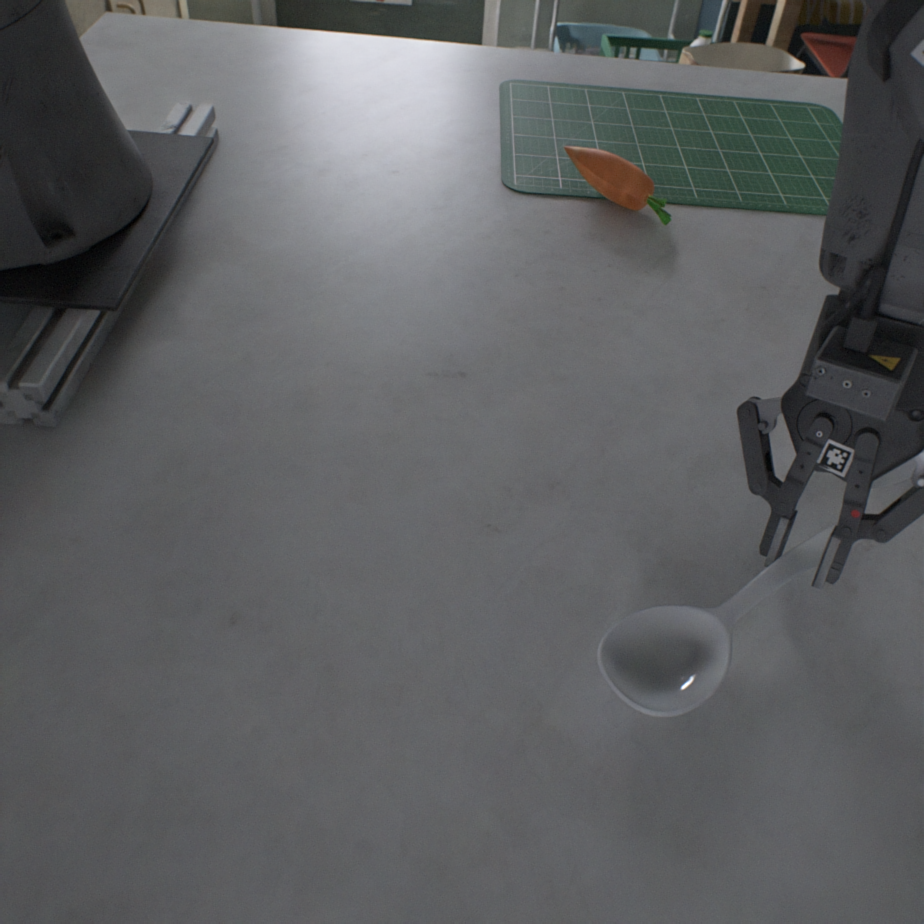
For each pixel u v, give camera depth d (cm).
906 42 36.6
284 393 63.9
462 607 51.4
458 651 49.2
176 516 54.8
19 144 62.0
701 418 65.4
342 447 60.3
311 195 85.3
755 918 40.1
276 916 38.7
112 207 68.4
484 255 79.7
